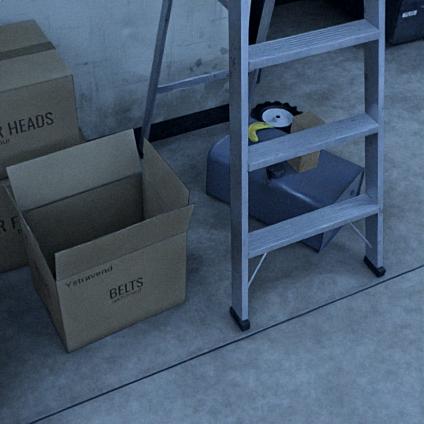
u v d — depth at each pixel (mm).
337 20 3918
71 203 2246
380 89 2124
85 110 2762
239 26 1819
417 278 2505
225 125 3144
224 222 2680
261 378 2172
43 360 2189
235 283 2262
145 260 2118
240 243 2149
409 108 3301
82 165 2212
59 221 2269
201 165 2928
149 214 2407
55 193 2197
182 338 2272
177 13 2667
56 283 1970
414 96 3378
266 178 2538
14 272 2453
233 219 2153
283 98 3322
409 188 2871
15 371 2156
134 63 2725
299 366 2210
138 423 2042
